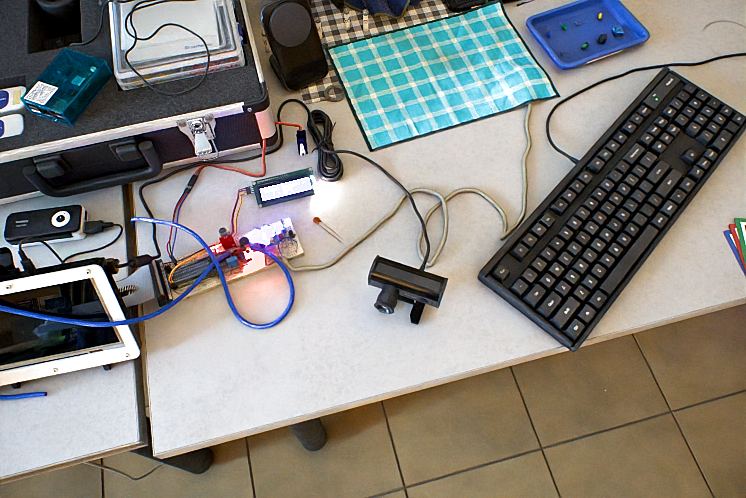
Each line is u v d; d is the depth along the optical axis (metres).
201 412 0.612
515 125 0.789
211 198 0.738
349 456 1.288
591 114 0.797
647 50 0.853
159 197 0.740
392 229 0.714
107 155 0.697
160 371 0.633
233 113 0.693
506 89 0.815
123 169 0.730
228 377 0.629
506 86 0.816
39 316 0.578
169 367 0.635
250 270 0.680
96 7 0.774
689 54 0.848
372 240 0.707
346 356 0.639
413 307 0.659
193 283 0.660
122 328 0.604
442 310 0.663
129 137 0.682
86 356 0.615
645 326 0.658
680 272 0.683
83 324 0.588
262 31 0.829
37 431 0.604
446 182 0.746
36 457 0.592
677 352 1.392
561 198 0.708
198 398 0.619
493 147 0.772
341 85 0.821
